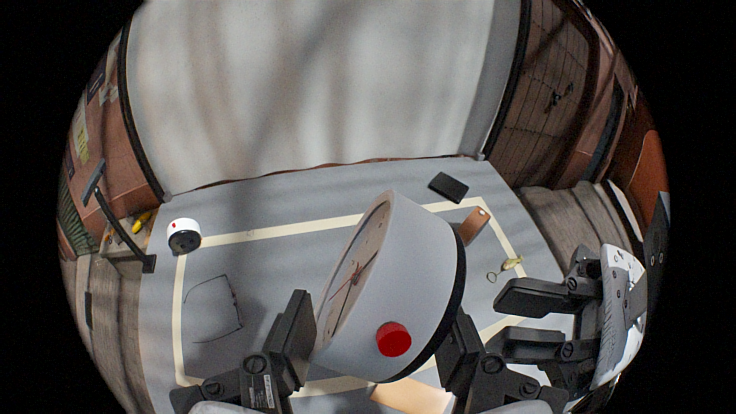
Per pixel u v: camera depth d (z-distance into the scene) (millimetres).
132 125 336
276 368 66
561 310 93
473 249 548
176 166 535
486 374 55
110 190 693
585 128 1276
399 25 421
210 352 338
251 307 421
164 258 456
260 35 362
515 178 1781
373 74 523
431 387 332
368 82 537
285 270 485
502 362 58
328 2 341
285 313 85
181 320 366
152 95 328
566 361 56
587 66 742
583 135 1354
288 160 669
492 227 598
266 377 56
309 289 462
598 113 1107
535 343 72
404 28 429
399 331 65
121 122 489
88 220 633
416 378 353
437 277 80
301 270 488
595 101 981
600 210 1928
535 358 69
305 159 675
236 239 523
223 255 491
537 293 86
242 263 484
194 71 362
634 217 2135
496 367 57
